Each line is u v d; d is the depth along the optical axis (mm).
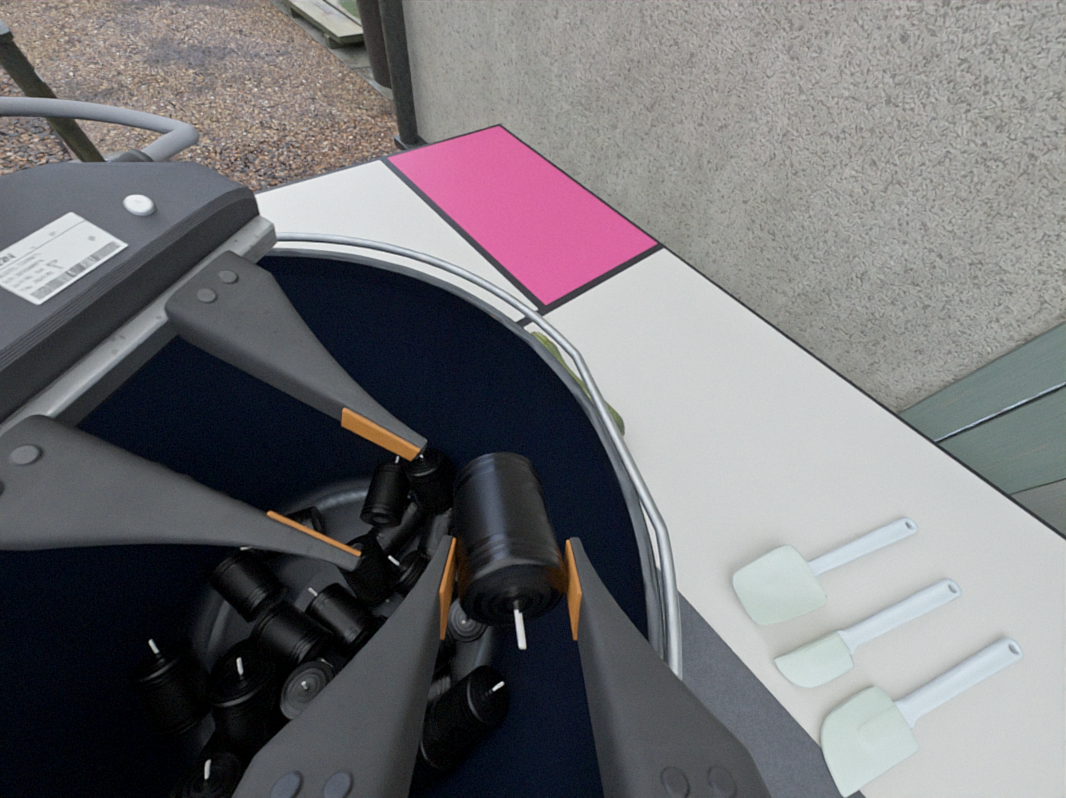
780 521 457
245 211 127
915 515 480
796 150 665
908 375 708
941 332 644
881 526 467
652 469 473
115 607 282
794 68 616
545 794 182
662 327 597
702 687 362
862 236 657
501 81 1068
